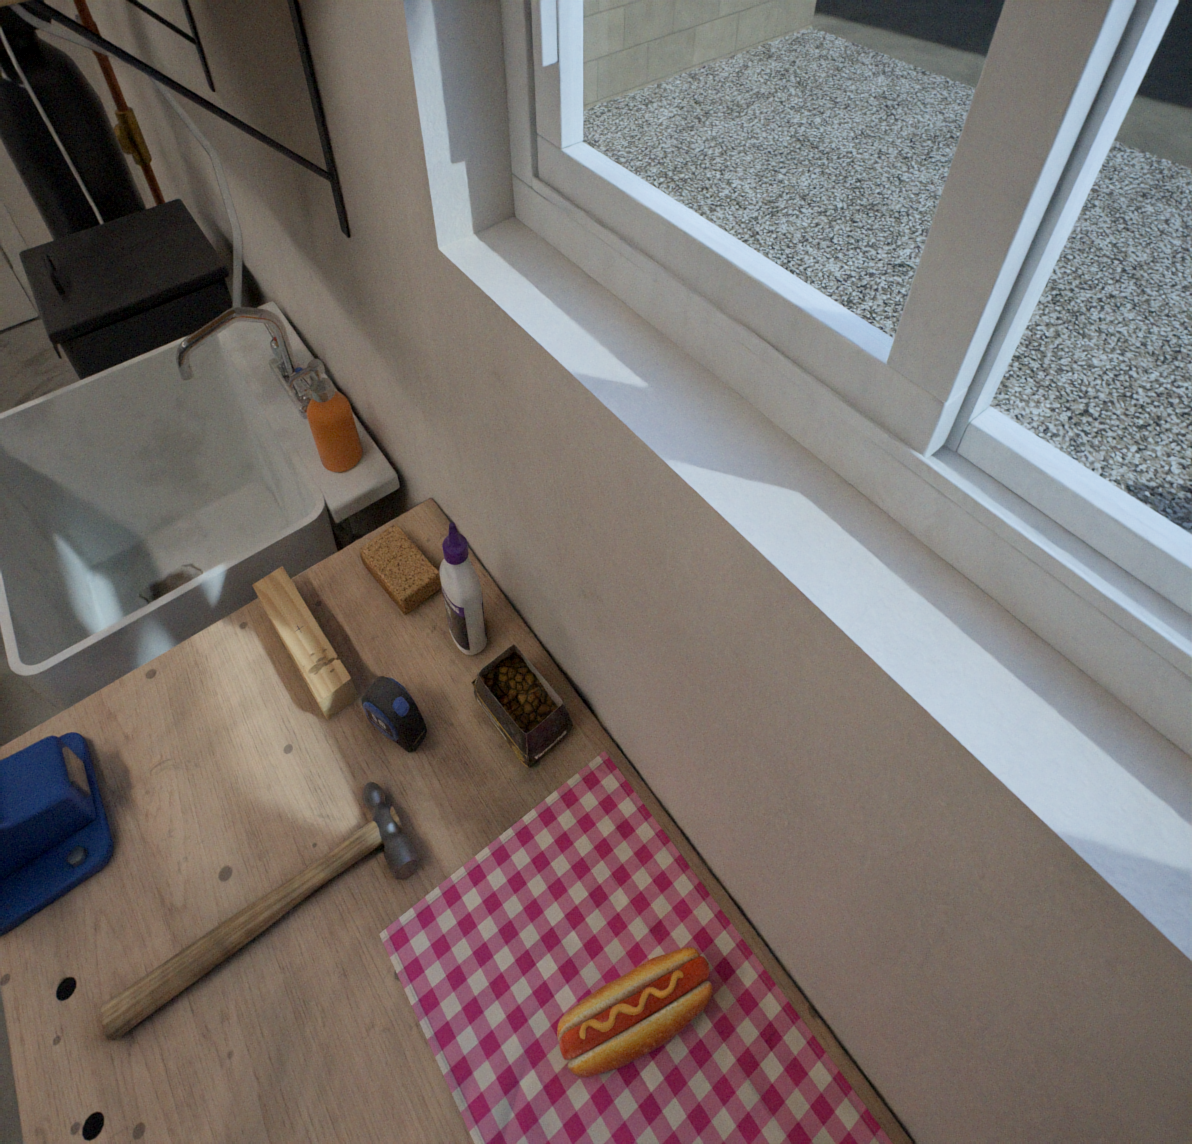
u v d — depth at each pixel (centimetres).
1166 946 32.1
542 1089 62.9
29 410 127.5
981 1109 50.2
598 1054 60.5
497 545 90.7
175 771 81.2
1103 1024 37.2
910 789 42.6
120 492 144.7
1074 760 36.9
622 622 68.0
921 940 47.9
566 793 78.9
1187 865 33.7
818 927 59.7
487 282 64.7
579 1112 61.8
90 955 70.0
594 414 56.3
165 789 80.0
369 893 73.1
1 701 192.5
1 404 267.8
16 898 71.9
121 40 185.0
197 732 84.1
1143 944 33.1
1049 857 35.7
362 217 83.1
